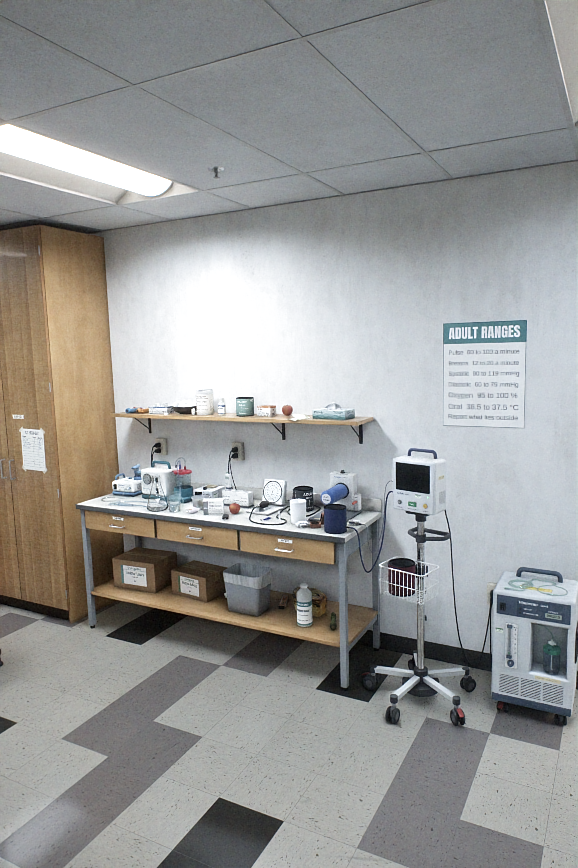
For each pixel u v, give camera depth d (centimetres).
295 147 269.8
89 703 331.0
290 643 392.3
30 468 424.7
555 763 274.1
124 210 380.5
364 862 224.2
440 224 334.0
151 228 421.8
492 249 323.5
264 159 286.0
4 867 226.2
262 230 383.4
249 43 177.2
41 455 418.0
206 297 408.7
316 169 303.9
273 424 382.3
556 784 261.0
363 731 300.5
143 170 297.0
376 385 362.6
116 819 248.0
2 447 435.2
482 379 334.2
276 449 399.4
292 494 395.3
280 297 383.8
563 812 245.4
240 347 401.7
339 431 377.3
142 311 434.7
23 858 230.0
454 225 330.7
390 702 324.4
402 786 262.3
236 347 403.1
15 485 434.2
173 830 241.6
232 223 392.5
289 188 338.6
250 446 408.2
